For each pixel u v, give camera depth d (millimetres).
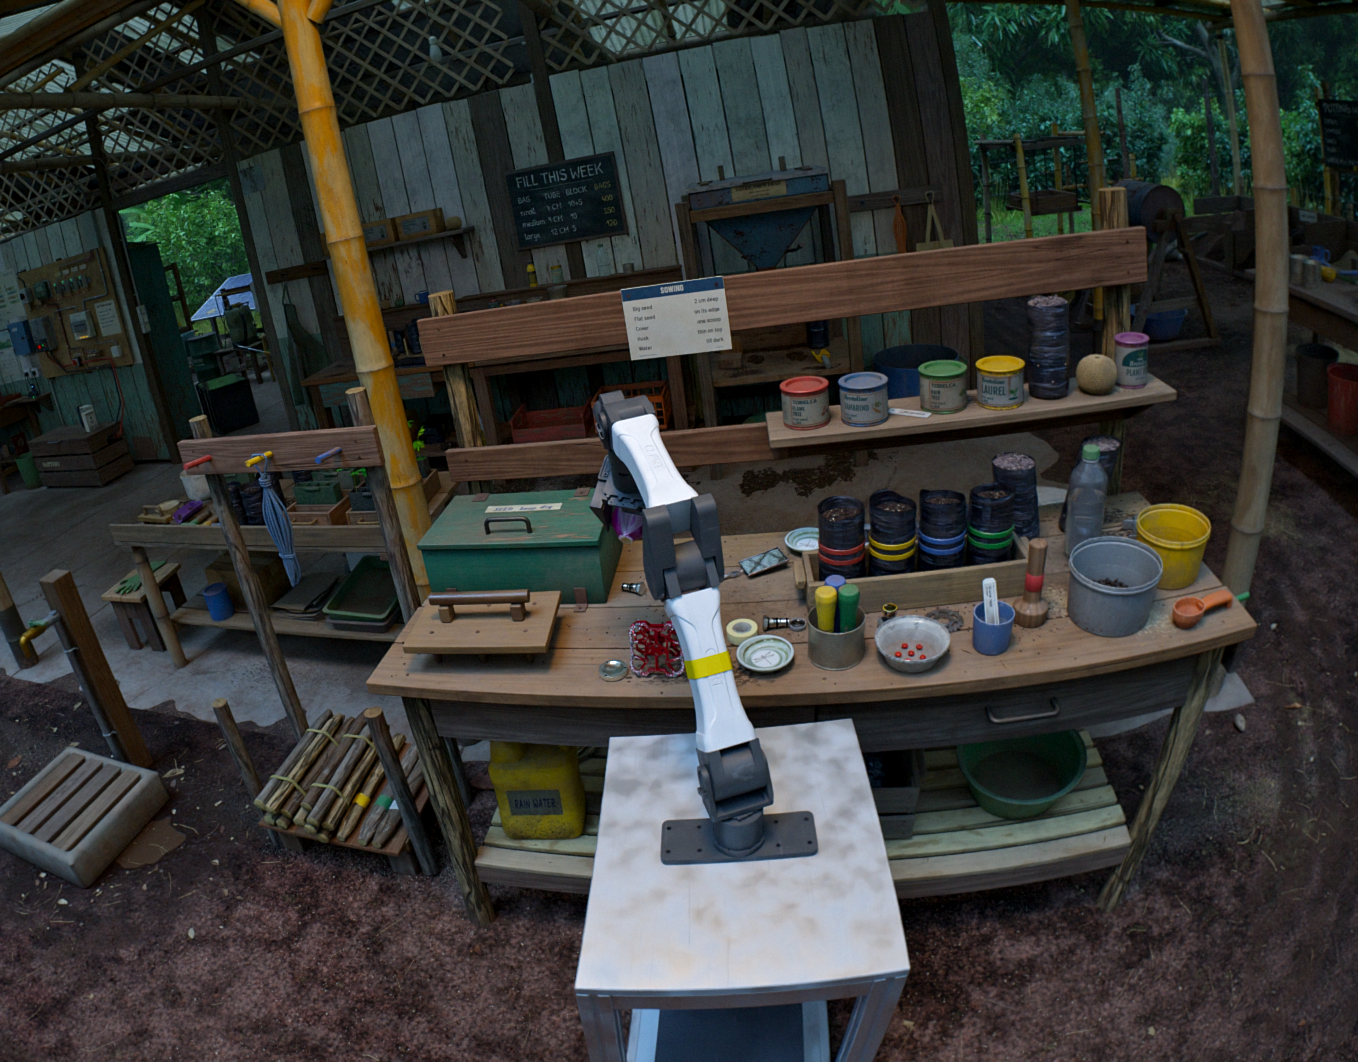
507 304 4296
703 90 3818
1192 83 18686
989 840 1076
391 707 2412
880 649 1013
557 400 4631
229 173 5012
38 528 4980
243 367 8781
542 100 4148
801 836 763
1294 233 3722
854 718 1040
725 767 772
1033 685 914
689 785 916
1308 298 1700
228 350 8583
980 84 14889
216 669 2829
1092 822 984
